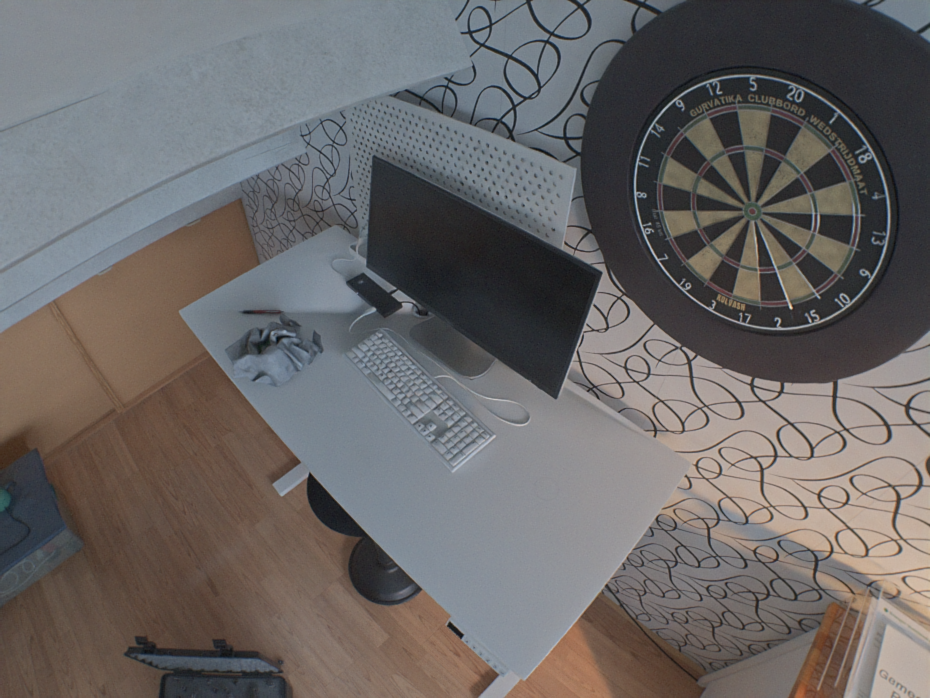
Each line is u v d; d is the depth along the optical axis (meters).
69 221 0.591
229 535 2.048
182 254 2.370
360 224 1.597
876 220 0.588
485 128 1.097
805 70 0.555
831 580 1.012
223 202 2.357
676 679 1.664
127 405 2.495
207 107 0.700
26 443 2.112
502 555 0.964
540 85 0.934
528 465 1.108
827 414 0.843
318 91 0.814
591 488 1.069
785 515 1.037
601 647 1.773
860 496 0.859
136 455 2.290
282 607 1.849
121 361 2.371
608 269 1.069
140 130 0.639
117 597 1.785
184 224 2.259
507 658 0.824
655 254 0.911
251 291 1.489
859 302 0.665
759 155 0.674
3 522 1.628
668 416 1.165
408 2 0.904
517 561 0.956
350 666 1.706
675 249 0.874
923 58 0.454
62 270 1.249
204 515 2.103
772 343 0.818
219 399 2.562
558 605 0.893
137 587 1.830
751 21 0.571
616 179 0.882
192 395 2.572
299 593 1.896
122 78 0.606
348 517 1.324
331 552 2.030
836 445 0.856
